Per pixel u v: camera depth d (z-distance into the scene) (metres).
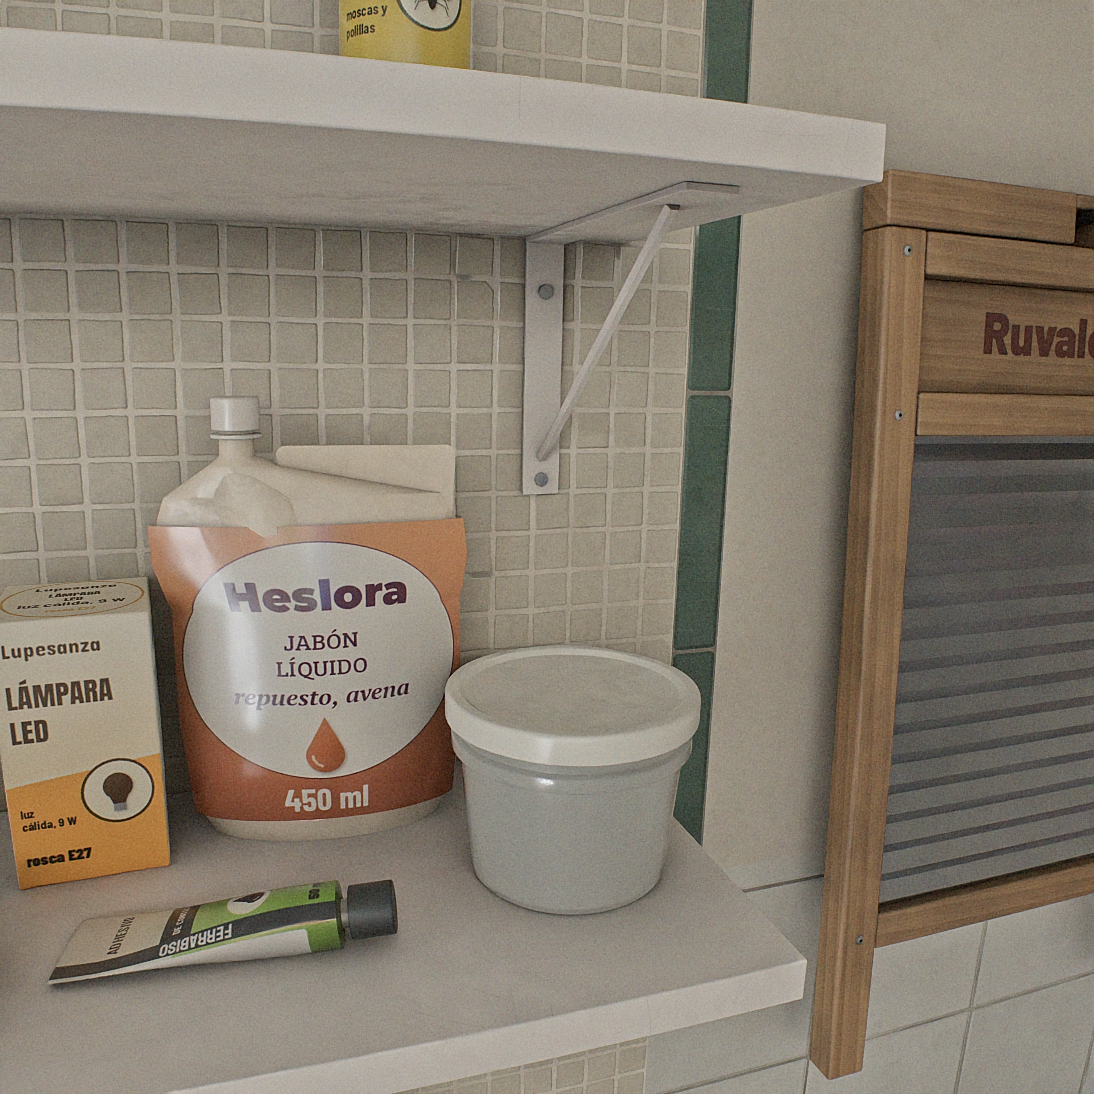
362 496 0.411
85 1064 0.284
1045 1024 0.737
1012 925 0.695
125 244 0.406
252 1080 0.282
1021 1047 0.734
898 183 0.487
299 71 0.226
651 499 0.516
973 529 0.551
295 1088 0.288
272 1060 0.290
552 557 0.505
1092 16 0.543
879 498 0.515
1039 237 0.523
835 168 0.279
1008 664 0.583
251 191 0.333
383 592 0.414
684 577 0.534
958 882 0.594
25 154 0.265
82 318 0.406
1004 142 0.541
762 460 0.534
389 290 0.447
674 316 0.497
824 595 0.569
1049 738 0.608
